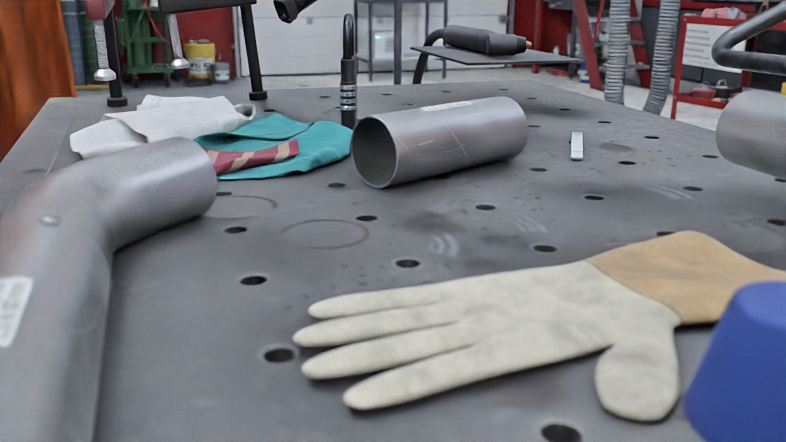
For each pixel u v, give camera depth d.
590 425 0.315
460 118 0.682
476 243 0.528
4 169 0.718
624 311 0.395
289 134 0.818
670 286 0.423
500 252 0.511
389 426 0.313
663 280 0.432
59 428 0.229
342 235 0.542
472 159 0.699
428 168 0.663
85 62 7.430
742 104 0.613
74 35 7.053
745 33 1.245
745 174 0.715
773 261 0.497
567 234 0.547
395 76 2.441
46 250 0.340
